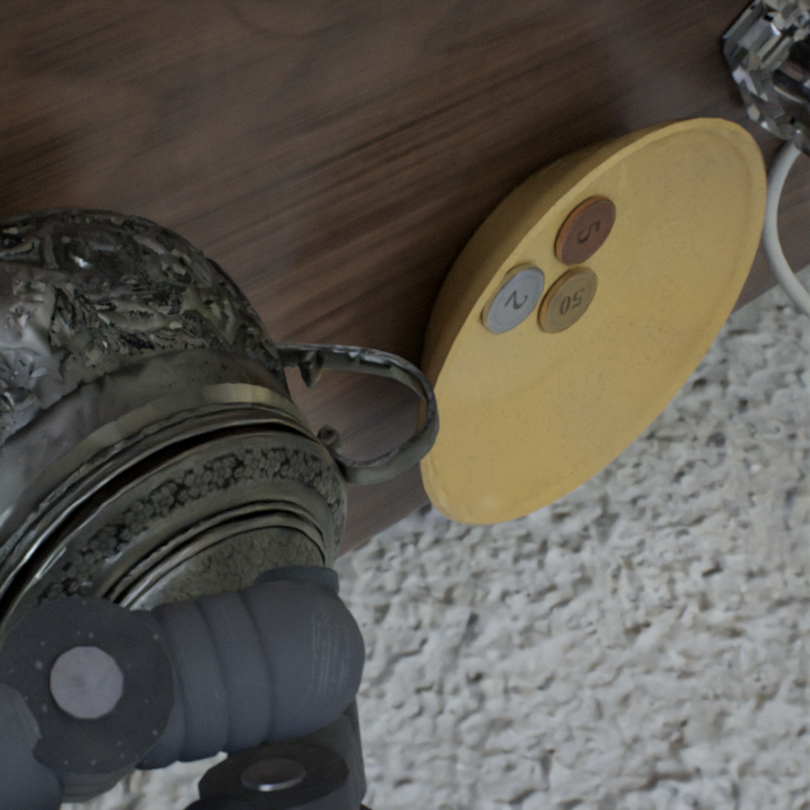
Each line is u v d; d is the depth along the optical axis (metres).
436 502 0.469
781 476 0.587
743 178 0.489
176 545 0.272
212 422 0.279
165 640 0.144
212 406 0.283
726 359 0.630
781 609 0.542
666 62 0.472
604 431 0.537
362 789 0.182
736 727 0.507
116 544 0.267
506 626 0.530
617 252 0.510
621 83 0.462
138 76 0.332
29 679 0.137
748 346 0.636
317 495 0.300
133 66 0.329
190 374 0.285
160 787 0.478
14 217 0.301
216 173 0.367
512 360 0.506
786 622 0.538
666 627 0.534
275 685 0.146
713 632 0.534
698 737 0.503
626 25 0.445
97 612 0.142
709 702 0.513
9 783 0.133
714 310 0.530
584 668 0.520
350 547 0.521
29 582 0.263
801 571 0.555
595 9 0.430
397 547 0.551
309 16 0.356
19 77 0.309
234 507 0.280
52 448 0.269
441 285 0.459
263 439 0.283
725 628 0.535
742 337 0.640
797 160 0.576
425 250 0.446
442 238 0.448
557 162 0.448
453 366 0.483
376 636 0.524
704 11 0.469
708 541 0.562
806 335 0.644
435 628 0.528
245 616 0.148
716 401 0.613
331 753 0.161
